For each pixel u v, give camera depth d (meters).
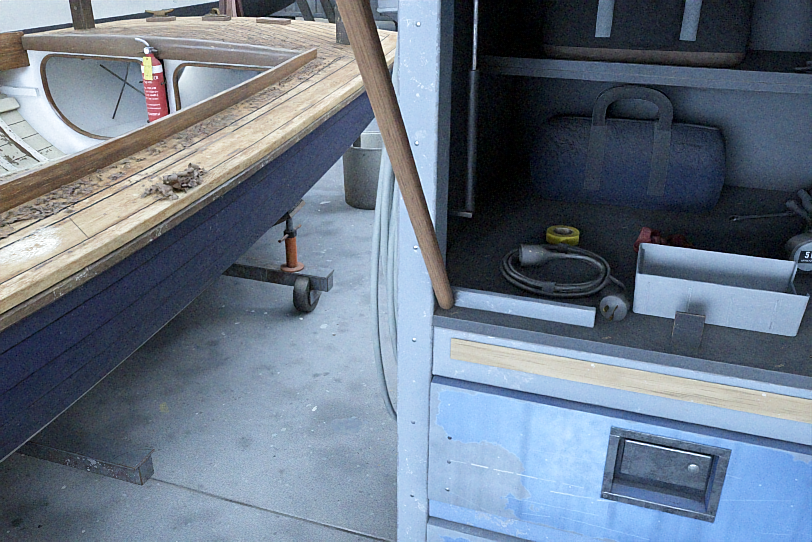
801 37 1.551
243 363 2.498
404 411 1.225
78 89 3.463
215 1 6.076
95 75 3.565
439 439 1.207
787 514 1.058
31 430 1.228
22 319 1.010
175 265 1.416
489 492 1.219
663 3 1.318
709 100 1.658
